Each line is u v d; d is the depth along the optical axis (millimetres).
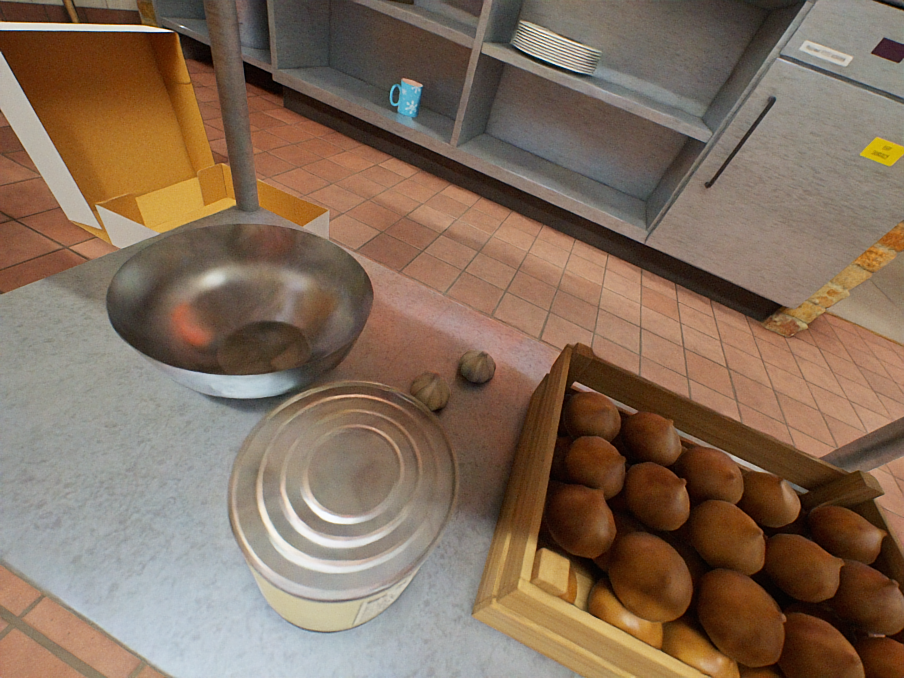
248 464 249
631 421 431
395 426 299
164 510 341
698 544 362
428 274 1144
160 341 412
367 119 1606
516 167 1562
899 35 935
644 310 1347
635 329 1241
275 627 306
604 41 1438
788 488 400
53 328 435
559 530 325
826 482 463
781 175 1167
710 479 396
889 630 337
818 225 1204
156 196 1025
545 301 1213
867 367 1506
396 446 288
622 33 1406
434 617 339
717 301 1551
